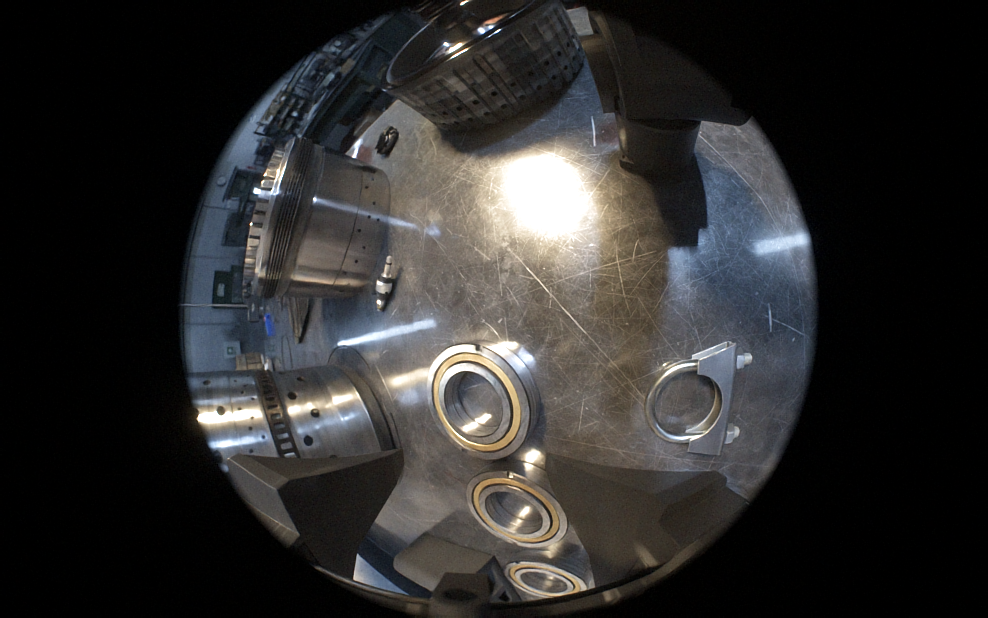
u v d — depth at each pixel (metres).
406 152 0.283
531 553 0.173
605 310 0.162
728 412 0.098
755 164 0.087
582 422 0.167
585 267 0.169
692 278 0.130
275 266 0.189
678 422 0.130
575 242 0.172
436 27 0.118
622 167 0.150
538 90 0.163
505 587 0.181
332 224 0.225
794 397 0.072
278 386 0.203
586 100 0.159
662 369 0.140
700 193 0.121
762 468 0.078
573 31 0.115
